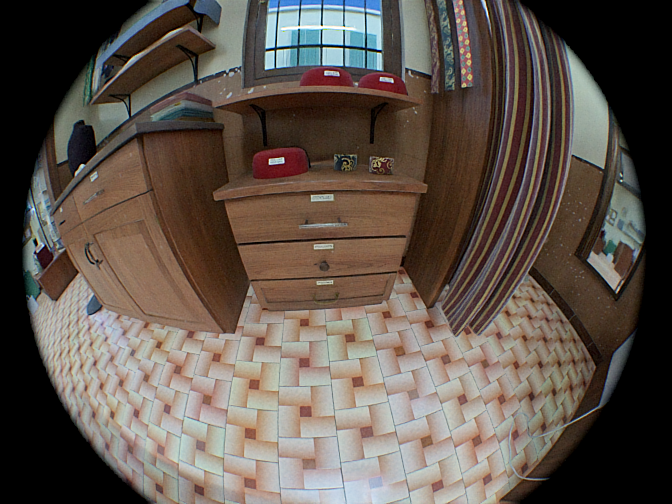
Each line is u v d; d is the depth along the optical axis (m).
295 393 0.512
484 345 0.602
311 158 0.700
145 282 0.415
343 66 0.487
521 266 0.333
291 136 0.634
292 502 0.160
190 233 0.447
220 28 0.245
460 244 0.597
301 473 0.262
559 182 0.176
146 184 0.253
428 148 0.696
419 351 0.642
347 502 0.170
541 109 0.123
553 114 0.117
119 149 0.174
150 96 0.335
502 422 0.279
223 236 0.671
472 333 0.671
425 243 0.840
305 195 0.473
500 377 0.447
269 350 0.653
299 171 0.518
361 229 0.553
